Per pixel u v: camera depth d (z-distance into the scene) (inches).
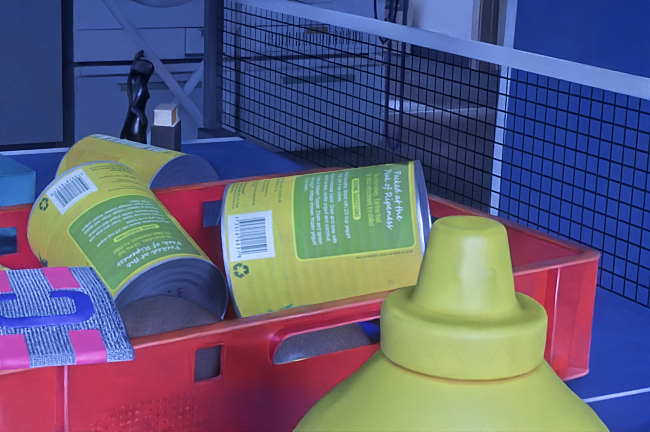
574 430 12.93
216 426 25.20
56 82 187.06
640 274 55.17
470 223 13.30
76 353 22.13
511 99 62.41
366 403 13.00
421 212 27.86
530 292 29.19
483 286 12.84
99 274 28.83
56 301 23.94
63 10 189.93
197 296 29.57
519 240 31.63
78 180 30.66
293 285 27.64
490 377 12.69
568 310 30.08
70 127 191.52
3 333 22.68
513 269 28.52
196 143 56.02
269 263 27.52
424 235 27.79
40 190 47.12
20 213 31.55
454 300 12.86
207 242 34.68
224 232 27.69
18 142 186.53
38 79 185.83
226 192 28.35
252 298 27.87
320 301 27.90
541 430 12.69
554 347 30.15
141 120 45.02
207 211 39.89
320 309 25.52
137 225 29.41
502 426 12.55
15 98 184.98
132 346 22.58
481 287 12.84
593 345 33.19
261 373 25.47
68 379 23.05
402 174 27.75
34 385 22.69
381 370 13.17
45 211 30.60
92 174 30.79
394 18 137.58
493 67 303.46
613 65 56.02
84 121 189.17
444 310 12.89
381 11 207.57
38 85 186.01
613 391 30.23
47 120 187.68
